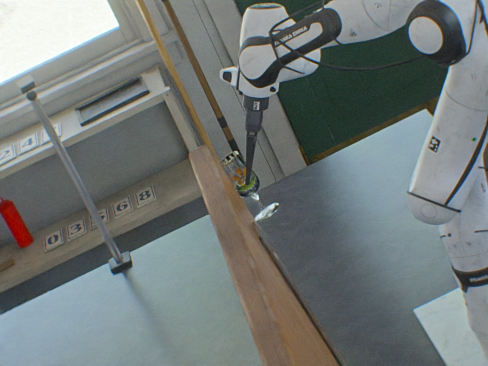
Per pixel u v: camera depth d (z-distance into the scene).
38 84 4.789
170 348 3.330
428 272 3.147
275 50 2.726
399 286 3.147
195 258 3.666
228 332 3.283
